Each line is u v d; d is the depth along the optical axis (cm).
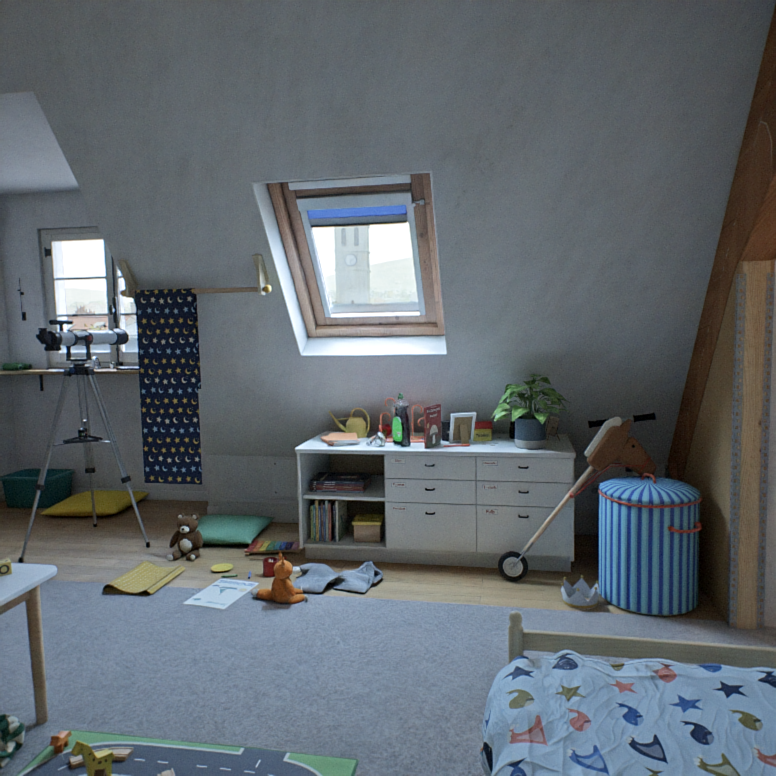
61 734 194.2
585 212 278.7
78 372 366.2
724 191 264.8
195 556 352.5
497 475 320.1
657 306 305.0
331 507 347.4
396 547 333.2
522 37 237.2
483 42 240.0
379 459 385.8
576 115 252.7
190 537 356.0
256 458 421.7
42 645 206.8
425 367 350.2
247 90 263.7
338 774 180.3
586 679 148.4
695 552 276.2
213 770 183.1
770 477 258.9
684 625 265.7
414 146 269.5
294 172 284.7
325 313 358.3
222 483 427.8
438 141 266.8
